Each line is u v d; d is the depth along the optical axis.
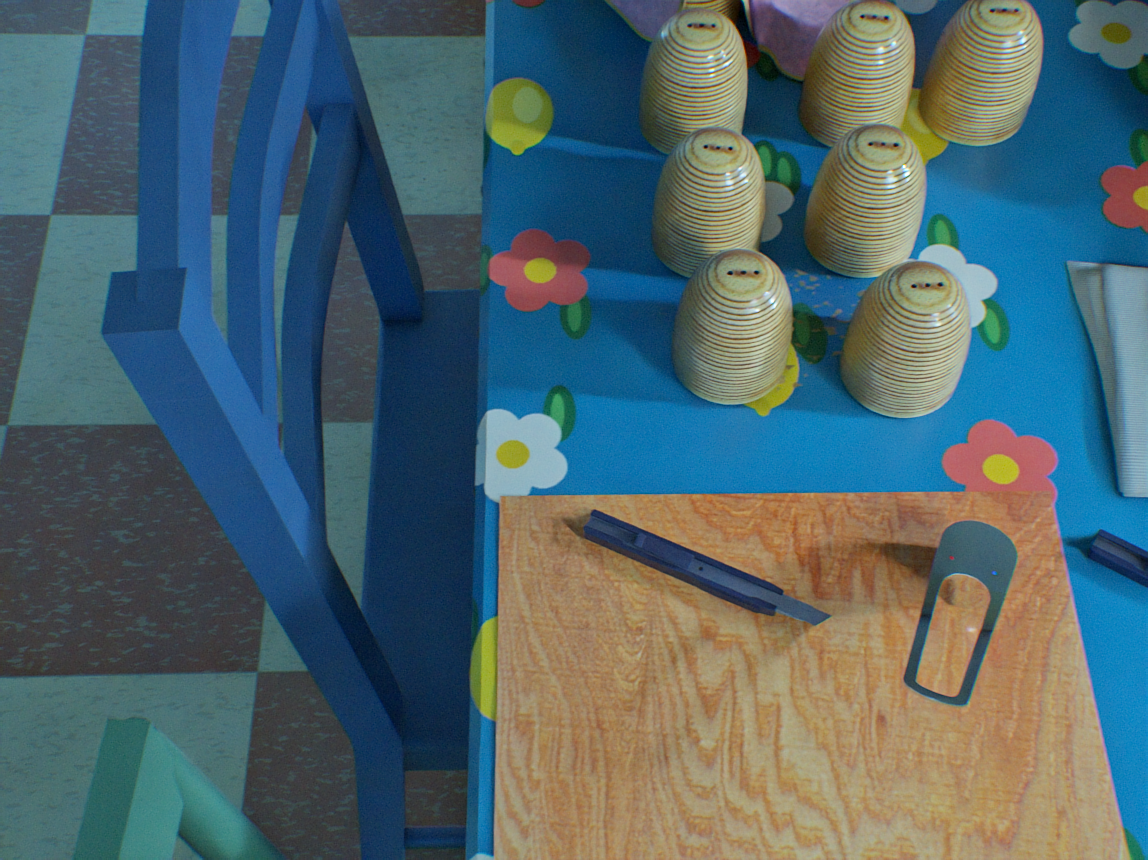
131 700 1.617
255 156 0.922
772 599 0.815
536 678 0.800
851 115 0.961
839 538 0.842
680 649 0.808
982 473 0.864
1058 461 0.868
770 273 0.839
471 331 1.300
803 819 0.761
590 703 0.793
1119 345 0.900
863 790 0.769
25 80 2.071
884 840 0.756
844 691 0.796
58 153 2.006
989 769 0.775
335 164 1.064
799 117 1.001
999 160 0.983
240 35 2.116
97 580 1.689
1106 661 0.806
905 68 0.947
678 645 0.809
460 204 1.963
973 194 0.968
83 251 1.924
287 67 0.962
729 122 0.967
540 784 0.771
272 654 1.643
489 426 0.882
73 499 1.742
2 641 1.653
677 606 0.821
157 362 0.712
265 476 0.809
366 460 1.767
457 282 1.899
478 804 0.767
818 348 0.909
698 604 0.822
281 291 1.892
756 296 0.831
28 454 1.773
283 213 1.956
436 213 1.956
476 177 1.986
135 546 1.711
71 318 1.871
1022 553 0.837
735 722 0.787
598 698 0.794
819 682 0.798
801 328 0.916
